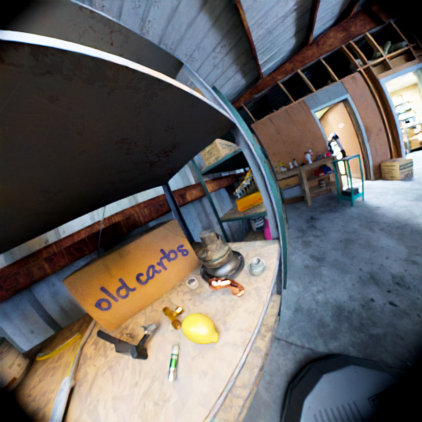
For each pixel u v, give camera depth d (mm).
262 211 573
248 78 1264
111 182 213
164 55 123
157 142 184
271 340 224
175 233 315
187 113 135
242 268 231
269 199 259
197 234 948
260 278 176
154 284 220
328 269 413
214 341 70
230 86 1510
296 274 631
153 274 229
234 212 820
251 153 244
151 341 82
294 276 628
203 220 1032
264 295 130
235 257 283
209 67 914
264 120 1743
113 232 345
